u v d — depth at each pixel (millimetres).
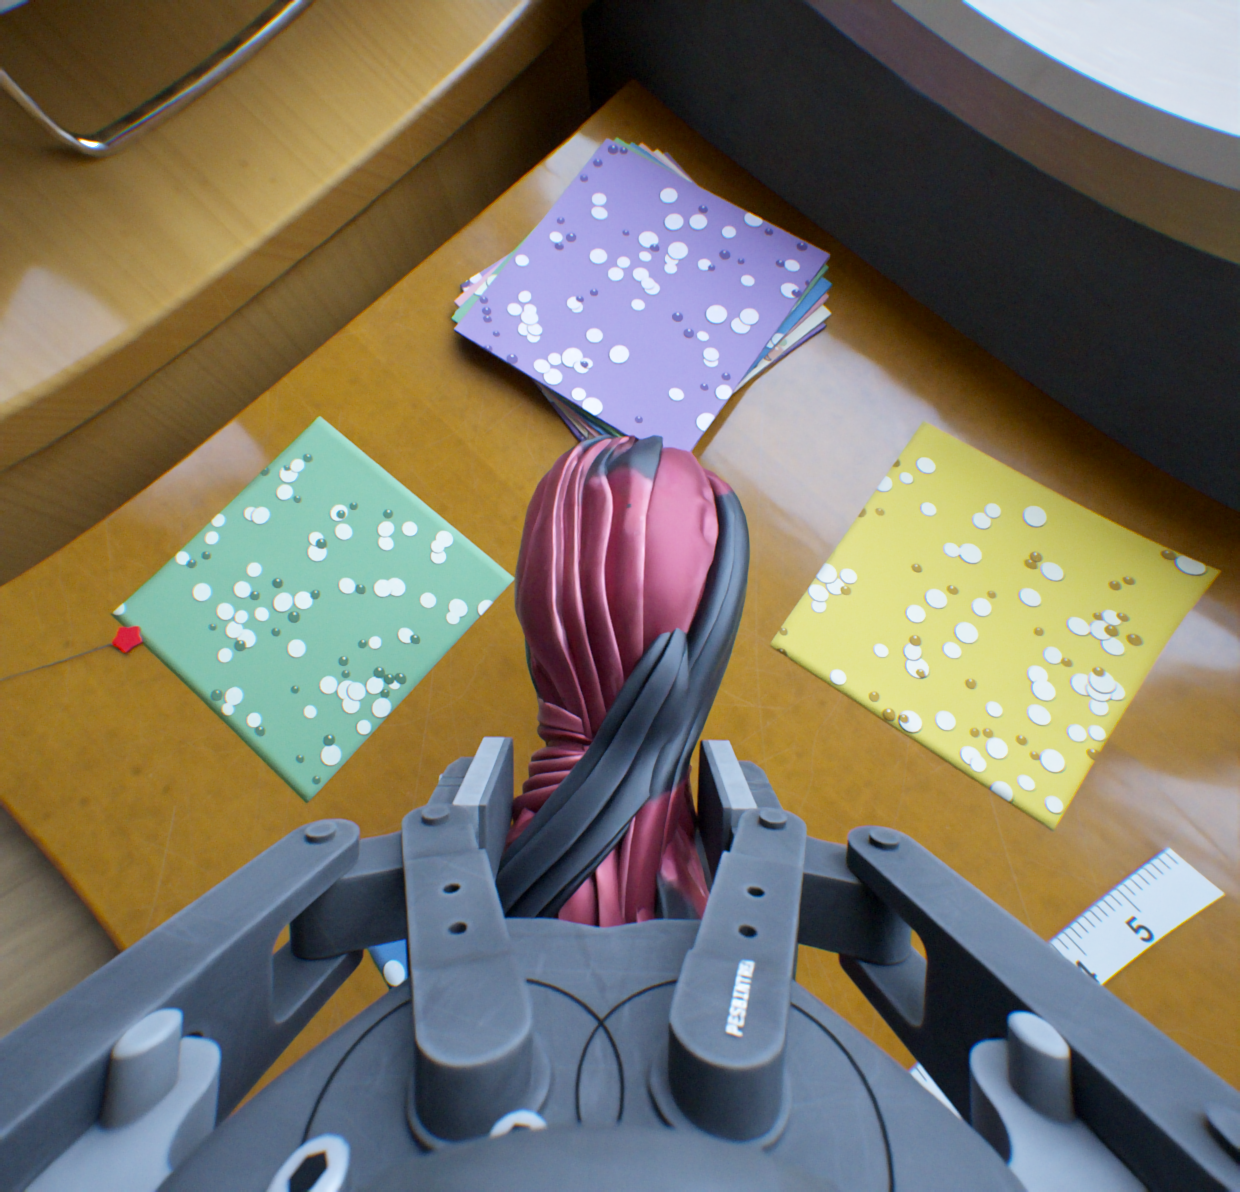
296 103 358
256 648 313
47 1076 82
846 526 311
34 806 302
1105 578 299
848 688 294
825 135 442
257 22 361
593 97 586
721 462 322
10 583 327
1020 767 283
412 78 359
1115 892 270
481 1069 69
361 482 330
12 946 315
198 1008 94
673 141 367
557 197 363
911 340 331
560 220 343
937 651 295
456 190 417
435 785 294
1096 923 267
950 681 292
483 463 329
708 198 341
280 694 307
